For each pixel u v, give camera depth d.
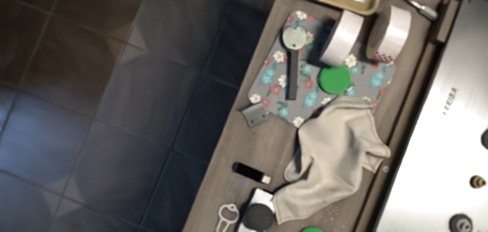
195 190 1.517
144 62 1.533
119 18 1.538
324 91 0.702
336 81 0.690
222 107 1.527
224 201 0.700
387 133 0.704
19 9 1.539
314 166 0.665
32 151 1.521
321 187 0.693
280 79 0.703
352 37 0.620
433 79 0.665
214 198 0.700
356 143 0.668
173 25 1.537
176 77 1.531
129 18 1.538
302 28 0.690
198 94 1.529
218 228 0.696
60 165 1.519
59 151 1.521
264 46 0.709
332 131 0.681
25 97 1.528
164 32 1.536
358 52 0.705
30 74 1.531
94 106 1.527
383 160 0.691
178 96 1.529
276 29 0.710
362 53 0.705
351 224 0.699
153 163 1.520
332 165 0.699
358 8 0.708
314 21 0.706
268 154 0.703
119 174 1.519
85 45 1.534
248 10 1.540
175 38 1.536
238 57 1.534
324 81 0.690
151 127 1.525
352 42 0.621
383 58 0.654
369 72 0.703
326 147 0.693
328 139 0.686
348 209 0.700
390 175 0.689
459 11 0.665
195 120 1.526
